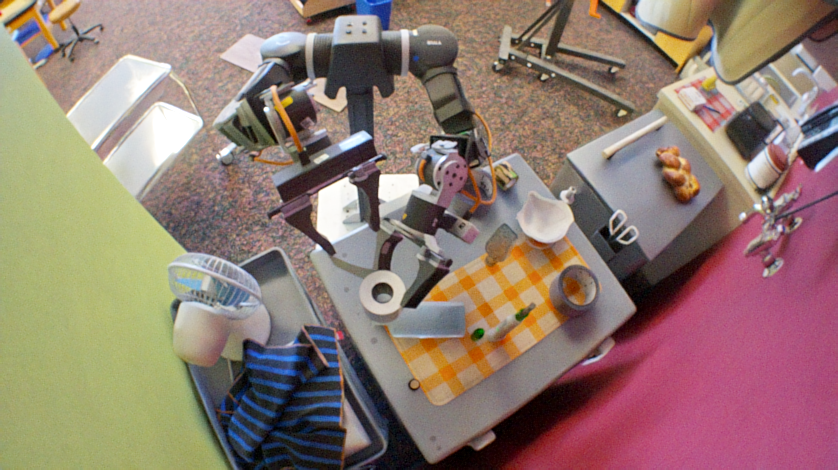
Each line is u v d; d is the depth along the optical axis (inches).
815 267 14.32
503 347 29.95
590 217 45.39
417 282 20.78
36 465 7.57
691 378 18.77
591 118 92.00
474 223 34.97
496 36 105.32
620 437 19.14
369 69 28.40
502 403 27.97
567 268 31.10
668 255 64.11
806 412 7.23
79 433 11.24
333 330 30.64
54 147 18.47
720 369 16.37
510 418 48.51
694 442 12.26
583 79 90.65
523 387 28.59
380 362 29.06
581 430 25.44
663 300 48.77
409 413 27.38
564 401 38.09
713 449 10.57
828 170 23.19
